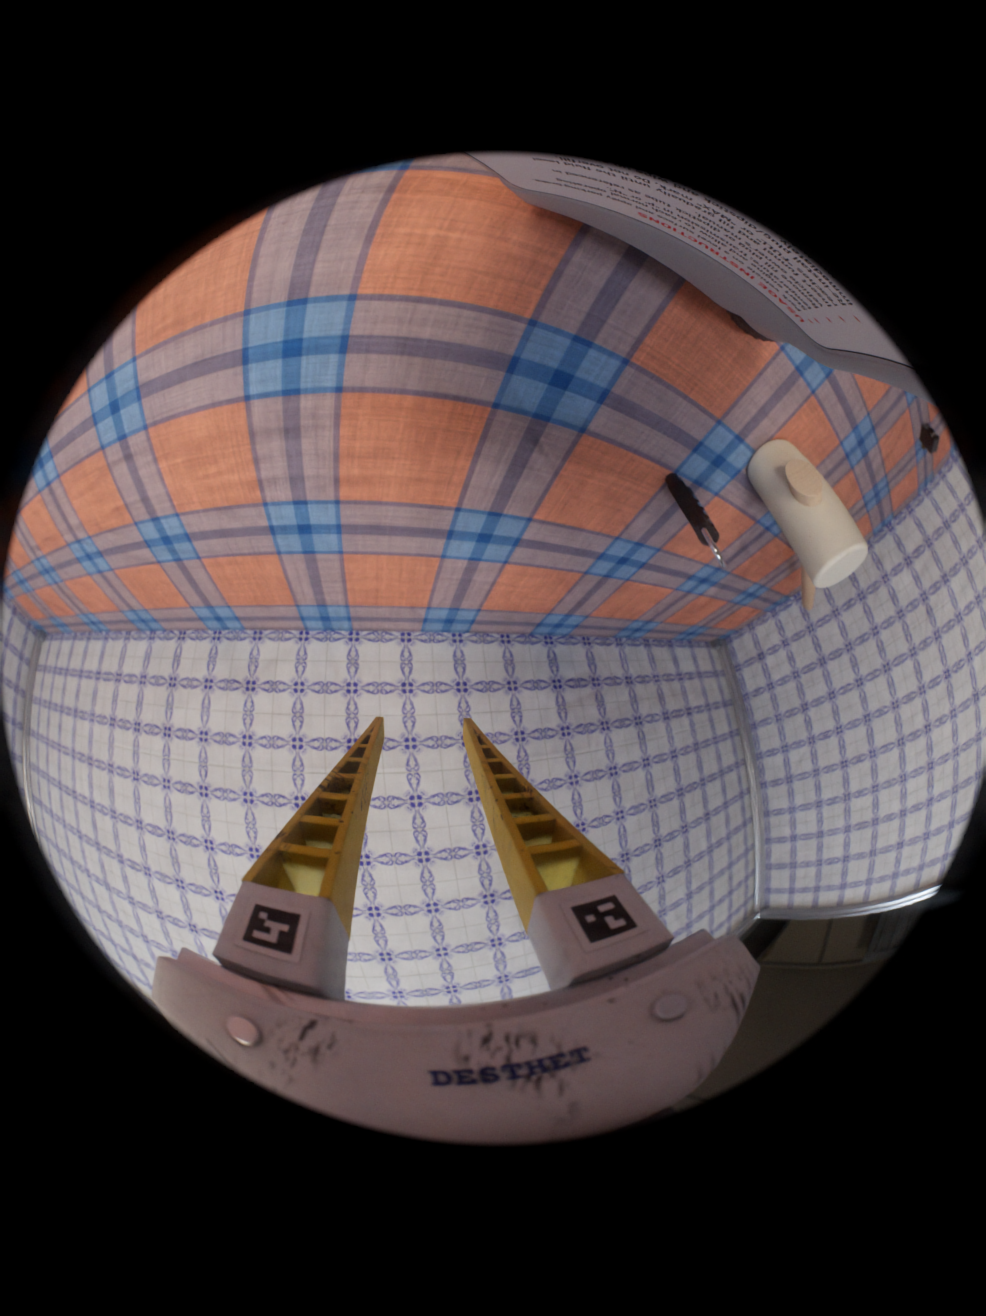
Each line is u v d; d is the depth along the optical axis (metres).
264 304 0.052
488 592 0.343
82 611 0.157
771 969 0.571
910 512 0.142
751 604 0.451
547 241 0.052
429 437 0.166
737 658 0.570
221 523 0.176
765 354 0.086
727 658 0.580
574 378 0.135
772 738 0.470
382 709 0.353
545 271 0.070
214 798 0.236
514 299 0.087
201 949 0.124
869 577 0.265
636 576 0.344
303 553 0.237
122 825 0.144
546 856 0.068
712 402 0.137
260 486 0.162
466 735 0.154
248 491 0.162
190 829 0.204
